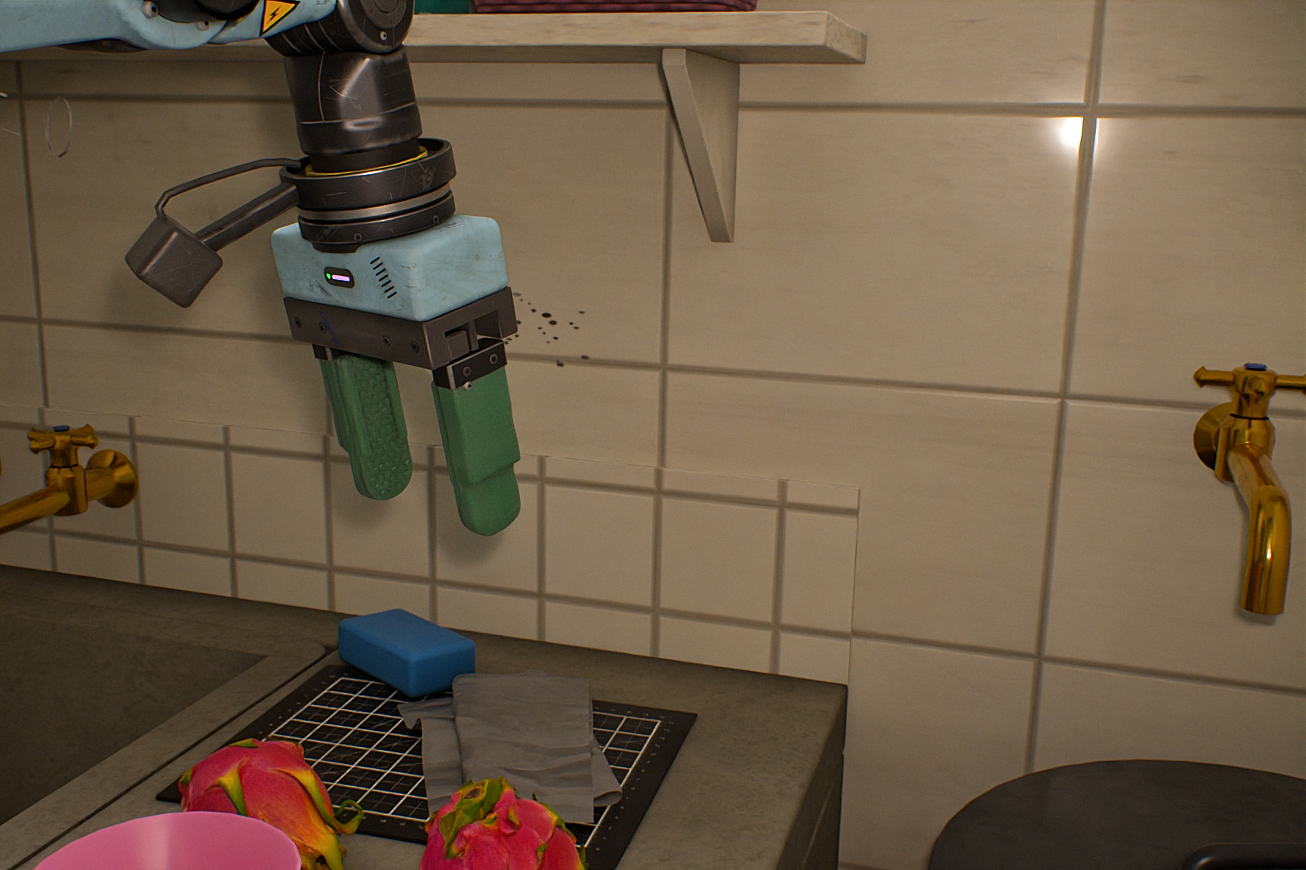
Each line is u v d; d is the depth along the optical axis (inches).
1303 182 33.31
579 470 40.85
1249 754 36.66
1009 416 36.76
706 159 34.78
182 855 24.35
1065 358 35.97
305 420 43.85
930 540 38.18
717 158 35.49
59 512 43.82
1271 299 34.09
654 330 39.44
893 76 35.83
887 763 40.02
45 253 45.69
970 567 37.98
